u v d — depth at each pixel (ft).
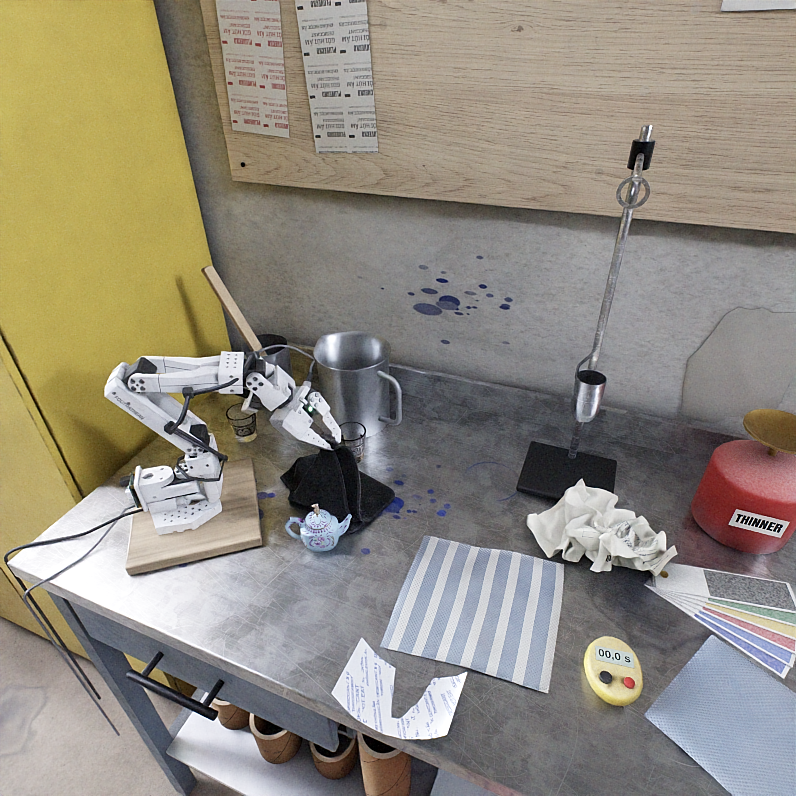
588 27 2.115
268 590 2.276
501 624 2.121
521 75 2.290
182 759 3.603
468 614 2.152
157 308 3.147
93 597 2.264
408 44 2.392
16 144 2.249
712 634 2.070
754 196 2.206
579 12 2.101
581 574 2.314
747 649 2.021
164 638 2.152
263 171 3.018
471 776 1.743
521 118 2.379
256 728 3.523
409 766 3.179
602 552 2.245
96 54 2.487
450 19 2.279
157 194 2.976
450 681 1.913
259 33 2.609
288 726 2.267
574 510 2.491
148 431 3.285
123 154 2.727
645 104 2.179
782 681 1.930
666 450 2.939
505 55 2.273
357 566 2.368
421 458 2.941
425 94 2.477
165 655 2.381
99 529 2.568
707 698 1.881
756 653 2.008
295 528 2.552
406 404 3.355
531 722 1.833
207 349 3.631
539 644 2.051
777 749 1.743
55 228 2.479
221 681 2.266
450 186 2.661
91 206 2.623
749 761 1.719
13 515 3.374
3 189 2.238
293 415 2.305
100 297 2.776
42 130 2.334
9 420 2.680
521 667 1.978
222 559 2.412
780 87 1.994
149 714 3.399
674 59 2.068
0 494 3.266
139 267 2.966
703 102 2.104
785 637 2.042
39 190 2.376
